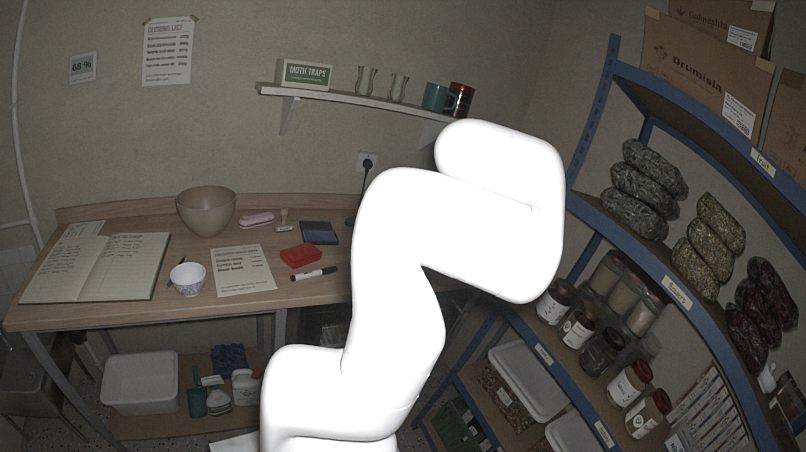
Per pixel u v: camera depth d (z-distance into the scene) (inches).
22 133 21.44
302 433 10.88
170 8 21.29
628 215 22.05
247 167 37.76
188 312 25.64
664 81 12.01
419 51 33.54
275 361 11.09
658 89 13.12
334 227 41.15
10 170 23.13
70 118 24.24
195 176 35.96
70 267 25.19
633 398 22.22
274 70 30.64
